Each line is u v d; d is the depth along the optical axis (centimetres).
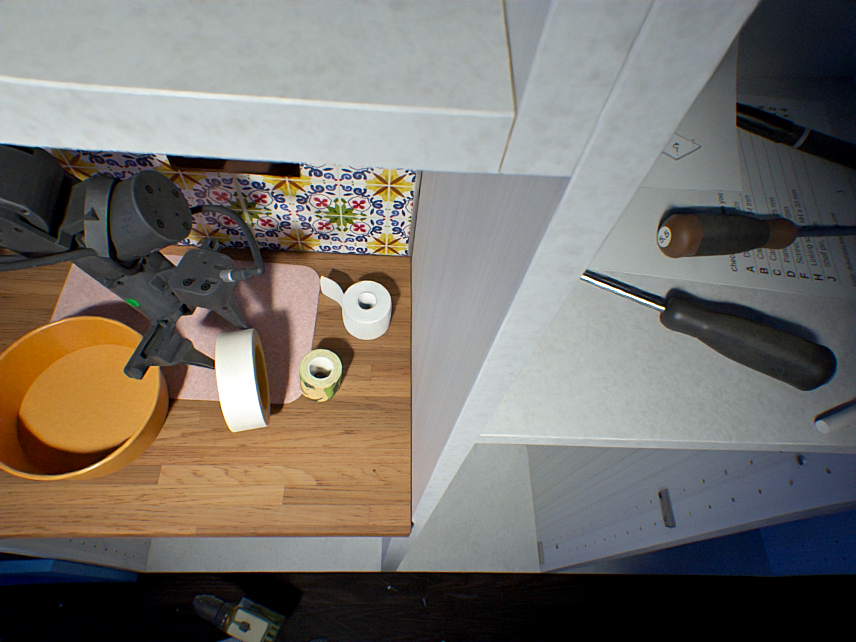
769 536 143.8
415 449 61.5
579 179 13.6
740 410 36.2
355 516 63.1
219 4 12.8
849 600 150.8
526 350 22.4
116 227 45.4
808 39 49.0
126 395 66.6
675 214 39.9
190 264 50.2
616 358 37.3
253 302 74.4
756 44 49.1
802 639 145.5
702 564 142.2
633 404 35.9
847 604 150.3
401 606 141.5
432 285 47.8
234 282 51.3
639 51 10.6
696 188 44.8
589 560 108.1
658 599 146.7
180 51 12.0
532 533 142.5
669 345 38.1
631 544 91.0
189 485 63.4
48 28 12.0
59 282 74.1
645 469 87.0
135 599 138.1
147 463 64.2
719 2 9.8
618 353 37.5
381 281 77.9
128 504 62.1
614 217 14.9
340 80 11.9
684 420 35.6
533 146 12.6
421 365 56.9
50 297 73.0
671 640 142.6
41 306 72.3
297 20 12.7
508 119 12.0
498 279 21.4
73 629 134.6
